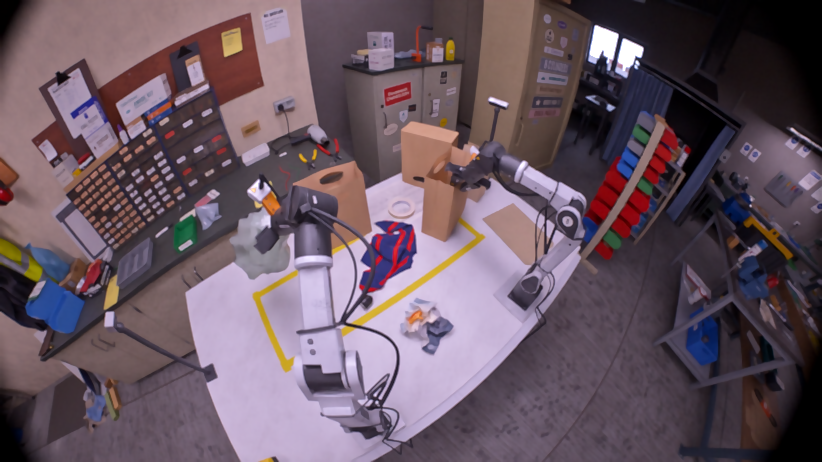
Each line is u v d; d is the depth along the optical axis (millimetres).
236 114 1140
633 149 979
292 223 394
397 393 622
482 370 659
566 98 1880
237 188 1093
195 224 914
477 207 1114
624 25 2051
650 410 753
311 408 577
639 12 1637
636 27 1875
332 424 547
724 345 759
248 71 1014
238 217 956
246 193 1061
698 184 1445
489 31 1560
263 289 847
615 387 984
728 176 1464
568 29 1268
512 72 1596
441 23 2403
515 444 909
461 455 912
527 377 1193
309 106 1422
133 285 678
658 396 796
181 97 751
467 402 1138
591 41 2913
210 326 720
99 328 552
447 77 1922
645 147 923
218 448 792
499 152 579
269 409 554
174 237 820
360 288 851
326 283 334
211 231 905
